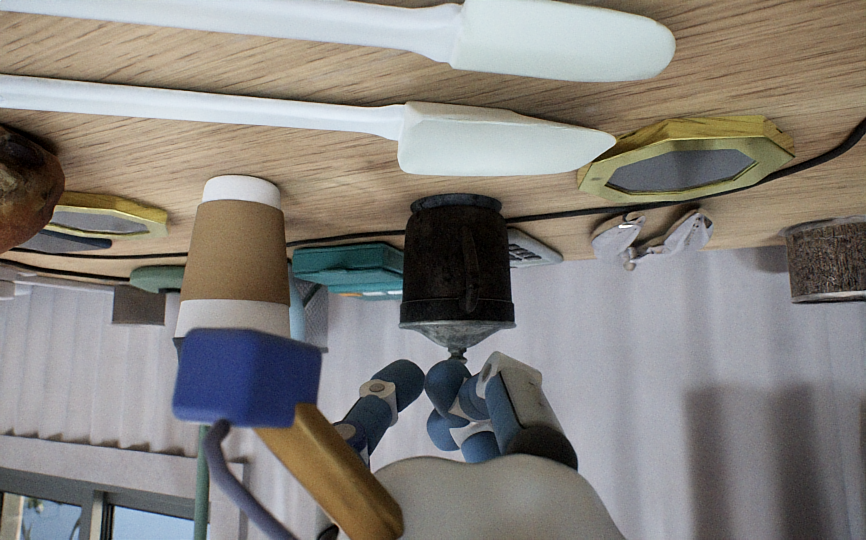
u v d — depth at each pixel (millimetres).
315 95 213
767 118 232
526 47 157
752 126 228
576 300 606
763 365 509
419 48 164
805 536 483
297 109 209
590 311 587
